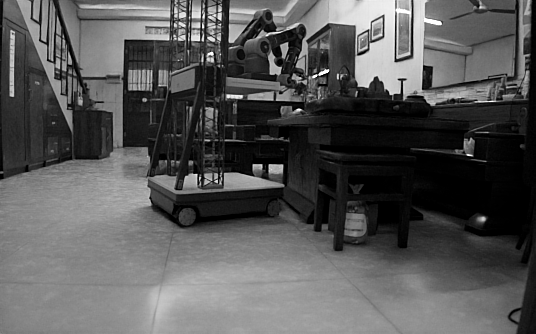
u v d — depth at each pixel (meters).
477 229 1.717
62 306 0.937
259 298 1.057
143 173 3.791
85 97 5.509
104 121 5.277
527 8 2.103
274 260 1.378
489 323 0.882
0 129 3.070
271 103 3.876
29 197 2.355
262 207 1.993
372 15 4.444
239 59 2.237
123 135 8.214
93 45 7.853
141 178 3.426
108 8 7.769
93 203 2.261
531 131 0.671
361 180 2.029
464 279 1.181
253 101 3.842
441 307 0.986
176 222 1.888
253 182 2.102
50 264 1.226
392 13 3.955
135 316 0.918
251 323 0.912
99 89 7.983
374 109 1.607
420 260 1.379
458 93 2.913
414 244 1.585
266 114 3.882
